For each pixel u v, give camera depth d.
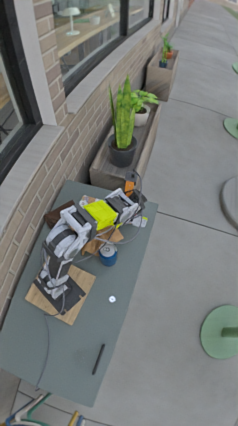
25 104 0.701
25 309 0.798
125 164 1.310
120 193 0.710
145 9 1.736
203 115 2.107
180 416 0.969
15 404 0.978
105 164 1.351
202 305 1.302
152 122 1.410
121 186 1.271
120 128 1.090
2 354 0.707
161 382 1.091
